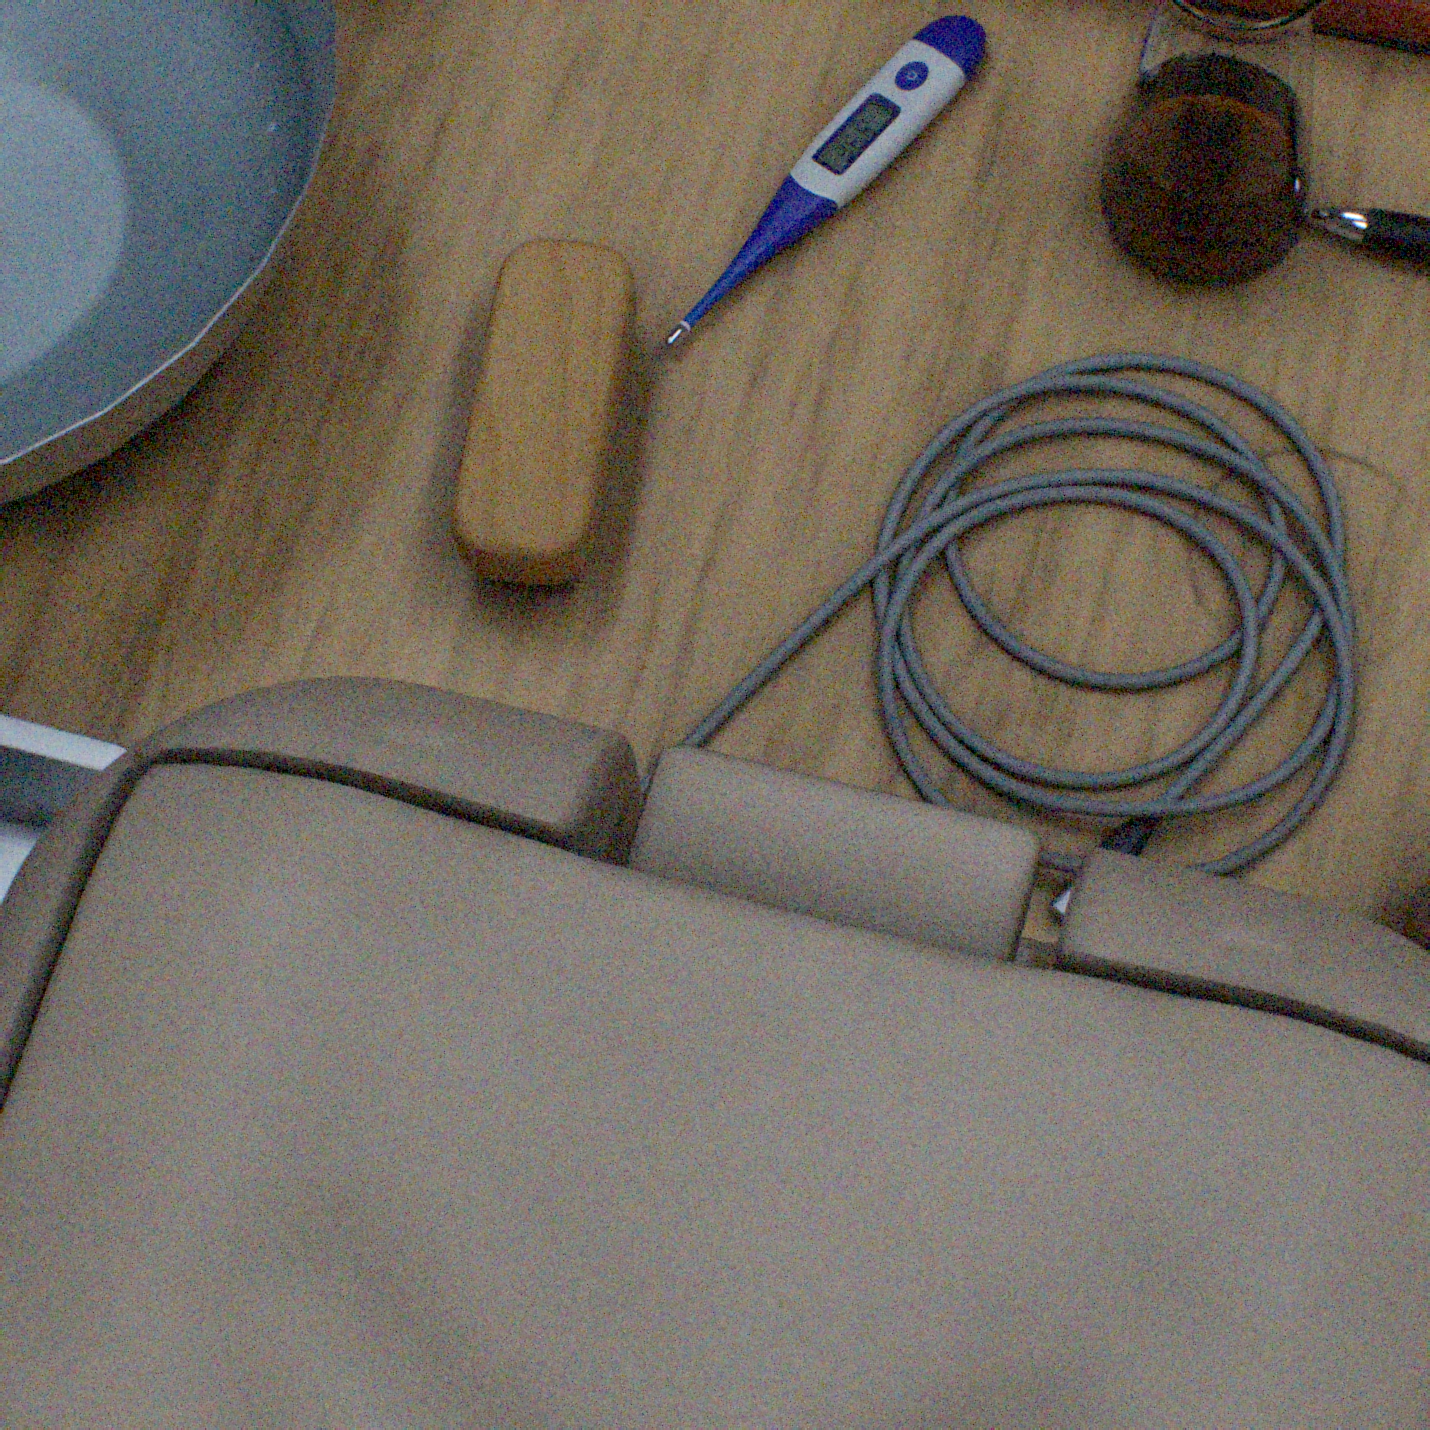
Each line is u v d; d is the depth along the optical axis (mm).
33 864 592
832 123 848
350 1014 545
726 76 870
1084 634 789
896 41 873
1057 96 862
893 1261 527
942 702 779
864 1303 524
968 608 792
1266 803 767
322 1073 540
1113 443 813
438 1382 512
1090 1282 519
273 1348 513
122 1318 520
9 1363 521
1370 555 795
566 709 787
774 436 818
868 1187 535
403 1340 516
